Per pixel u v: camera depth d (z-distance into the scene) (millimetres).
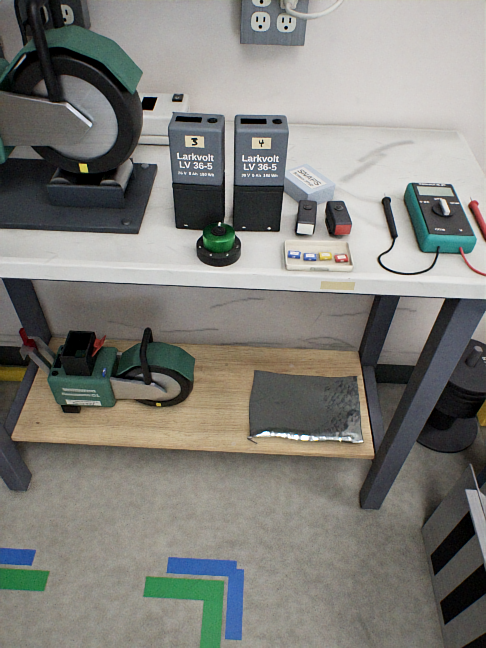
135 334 1609
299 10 887
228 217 836
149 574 1300
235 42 973
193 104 1064
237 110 1069
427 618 1243
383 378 1713
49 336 1534
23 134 742
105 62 673
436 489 1473
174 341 1626
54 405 1375
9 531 1368
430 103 1040
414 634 1219
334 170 945
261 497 1446
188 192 759
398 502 1444
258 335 1586
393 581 1300
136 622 1226
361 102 1045
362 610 1253
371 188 905
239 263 757
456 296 756
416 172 945
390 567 1323
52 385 1263
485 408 1288
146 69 1017
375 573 1312
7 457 1295
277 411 1367
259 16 895
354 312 1492
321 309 1490
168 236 798
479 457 1546
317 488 1468
